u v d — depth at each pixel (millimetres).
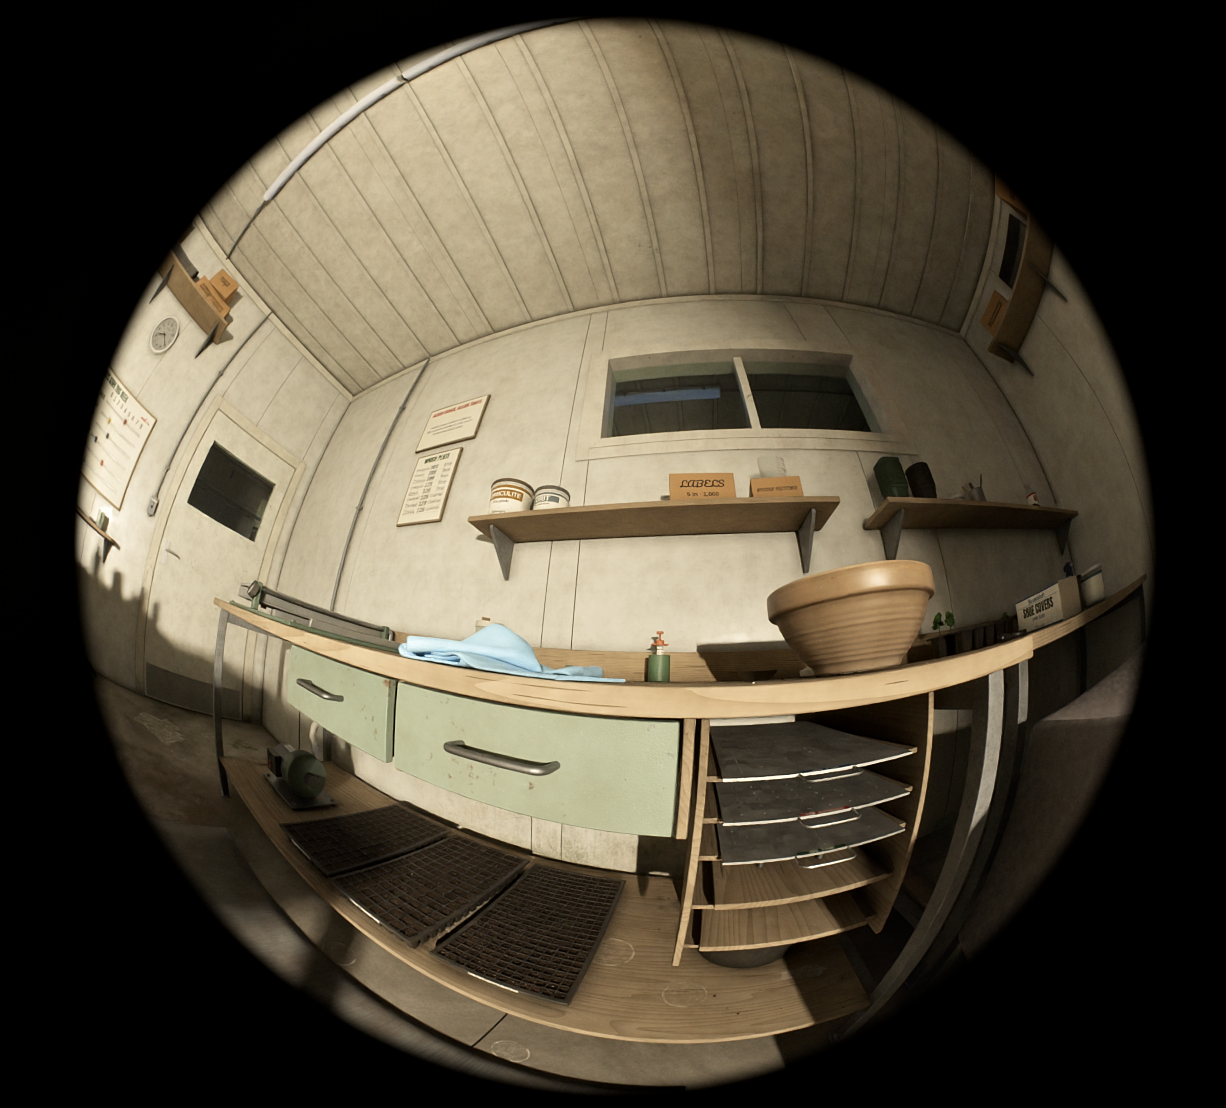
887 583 317
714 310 1588
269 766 583
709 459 1225
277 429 1606
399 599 1325
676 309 1653
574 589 1157
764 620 980
